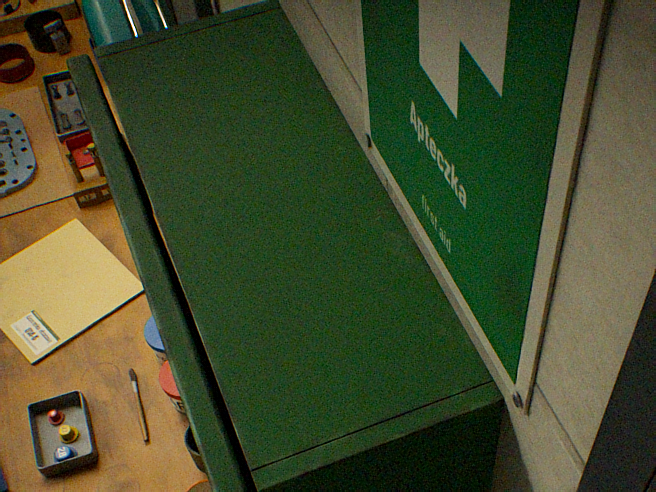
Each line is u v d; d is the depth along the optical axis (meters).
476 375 0.416
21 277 1.510
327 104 0.517
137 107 0.520
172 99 0.523
